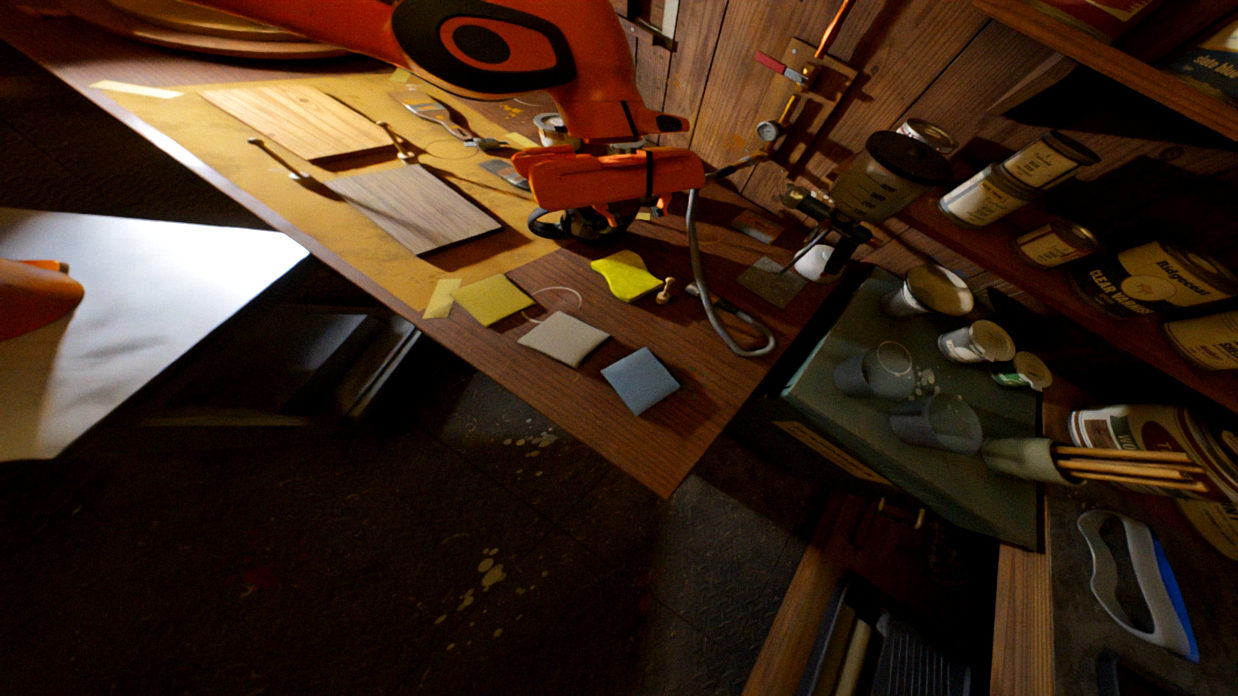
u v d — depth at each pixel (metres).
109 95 0.484
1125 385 0.685
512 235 0.551
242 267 0.510
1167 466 0.383
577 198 0.380
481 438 0.927
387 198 0.505
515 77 0.275
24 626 0.574
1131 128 0.409
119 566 0.636
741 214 0.748
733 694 0.780
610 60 0.321
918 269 0.633
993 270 0.456
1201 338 0.436
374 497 0.795
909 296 0.586
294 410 0.680
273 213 0.454
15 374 0.377
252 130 0.521
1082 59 0.274
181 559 0.662
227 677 0.602
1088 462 0.425
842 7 0.435
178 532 0.680
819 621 0.710
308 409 0.710
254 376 0.669
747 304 0.618
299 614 0.665
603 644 0.765
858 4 0.453
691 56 0.633
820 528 0.866
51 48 0.501
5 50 1.182
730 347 0.549
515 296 0.481
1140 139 0.412
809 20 0.495
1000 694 0.406
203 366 0.455
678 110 0.745
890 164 0.294
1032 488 0.525
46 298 0.408
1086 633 0.416
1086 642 0.409
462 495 0.844
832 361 0.556
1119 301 0.434
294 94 0.572
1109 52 0.264
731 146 0.745
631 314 0.530
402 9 0.233
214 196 1.099
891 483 0.574
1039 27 0.273
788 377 0.572
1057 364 0.734
